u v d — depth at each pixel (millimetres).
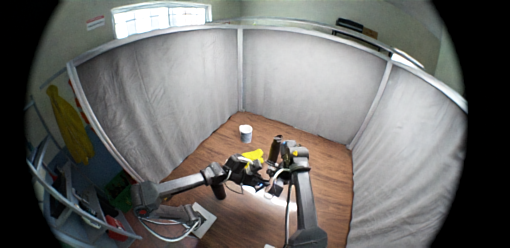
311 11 1697
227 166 443
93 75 245
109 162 1000
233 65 1053
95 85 265
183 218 399
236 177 466
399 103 385
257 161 479
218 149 971
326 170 800
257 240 482
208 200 656
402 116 350
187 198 650
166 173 742
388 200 282
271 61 965
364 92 690
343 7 1327
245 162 453
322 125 1032
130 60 377
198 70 754
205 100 909
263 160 897
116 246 515
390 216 218
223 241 474
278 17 443
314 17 1744
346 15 1392
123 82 378
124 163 432
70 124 460
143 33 347
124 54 339
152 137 601
